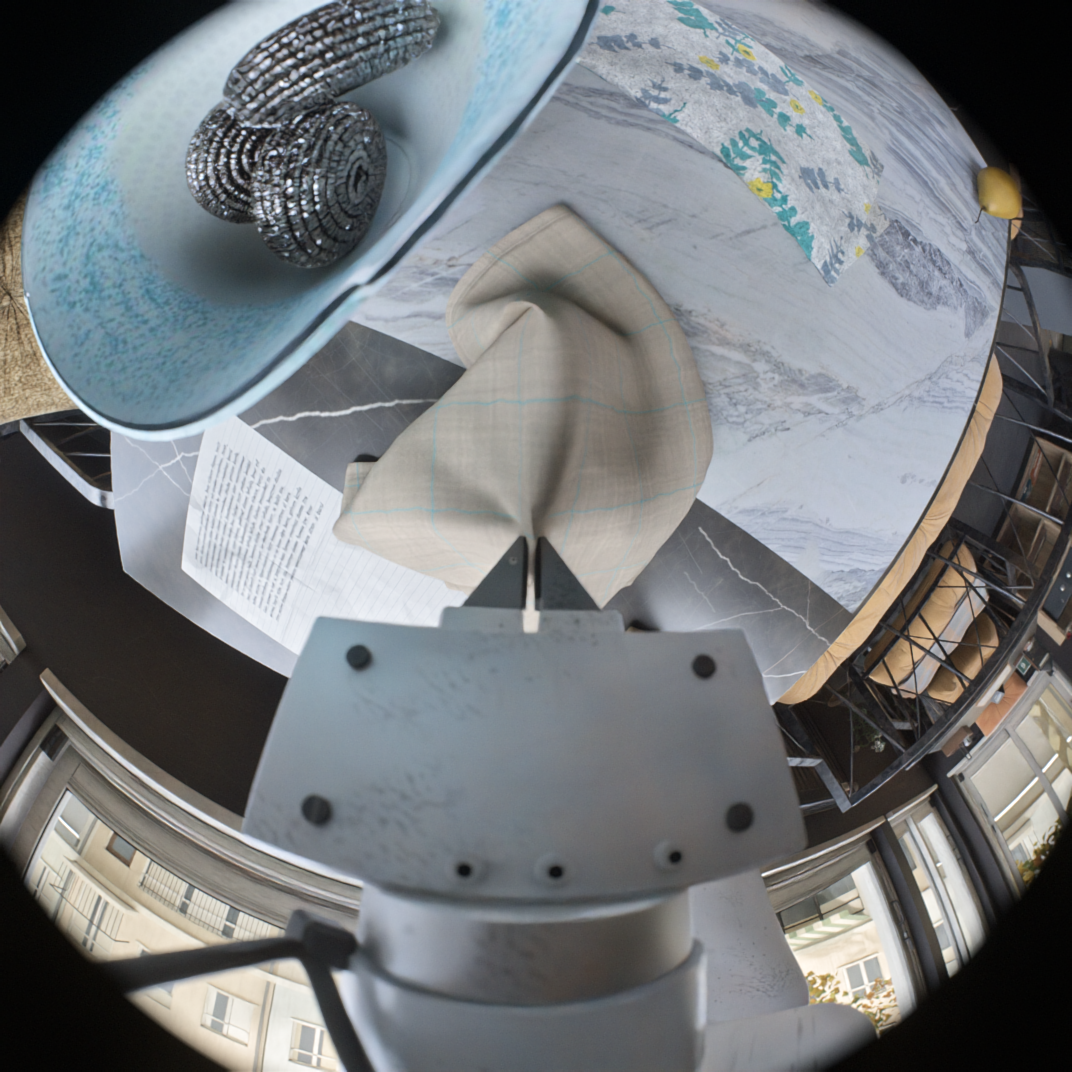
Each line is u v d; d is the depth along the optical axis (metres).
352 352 0.178
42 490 0.449
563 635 0.084
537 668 0.077
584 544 0.164
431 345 0.178
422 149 0.103
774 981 0.061
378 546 0.169
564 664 0.078
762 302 0.162
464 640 0.082
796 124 0.088
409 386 0.189
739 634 0.084
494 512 0.141
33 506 0.396
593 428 0.138
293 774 0.053
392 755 0.060
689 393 0.174
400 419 0.197
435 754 0.061
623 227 0.148
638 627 0.269
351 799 0.052
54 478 0.510
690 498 0.190
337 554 0.237
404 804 0.053
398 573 0.244
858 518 0.227
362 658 0.074
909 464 0.204
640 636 0.084
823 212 0.118
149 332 0.074
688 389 0.174
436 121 0.083
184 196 0.067
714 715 0.067
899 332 0.155
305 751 0.057
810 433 0.198
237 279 0.105
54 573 0.372
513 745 0.064
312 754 0.057
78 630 0.356
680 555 0.240
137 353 0.070
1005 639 0.324
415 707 0.068
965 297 0.121
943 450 0.195
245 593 0.254
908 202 0.097
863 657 0.924
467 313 0.151
